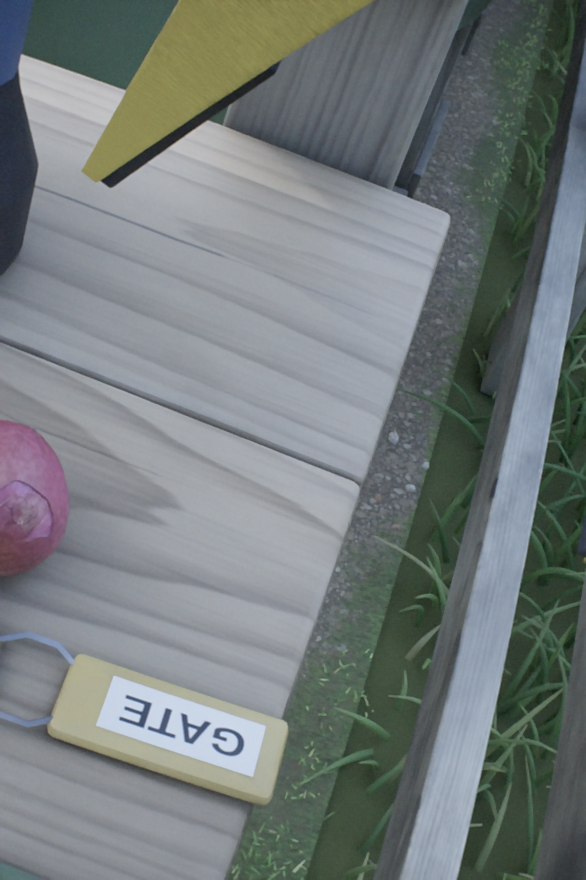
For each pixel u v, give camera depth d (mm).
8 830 246
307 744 1403
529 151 2317
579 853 528
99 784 259
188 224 395
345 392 362
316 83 430
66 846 248
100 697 269
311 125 440
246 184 418
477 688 984
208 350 358
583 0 2180
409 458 1758
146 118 149
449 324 1987
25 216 351
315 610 307
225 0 130
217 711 274
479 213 2232
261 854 1295
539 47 2799
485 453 1283
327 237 410
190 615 295
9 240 348
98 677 272
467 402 1851
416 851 871
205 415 342
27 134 338
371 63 420
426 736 982
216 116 885
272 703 285
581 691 630
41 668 275
